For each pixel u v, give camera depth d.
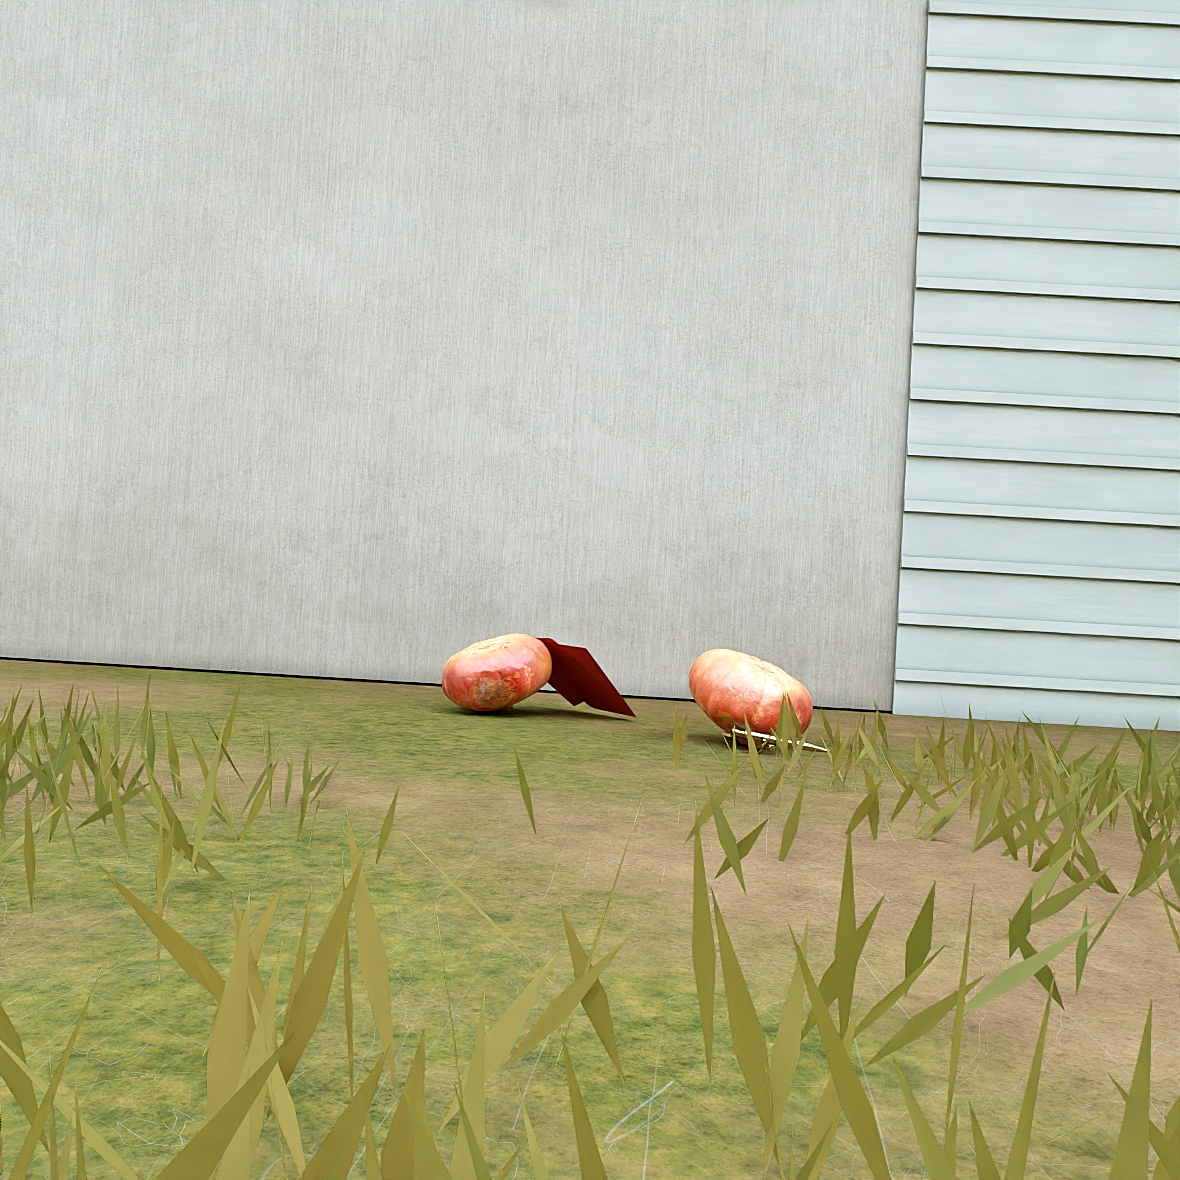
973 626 2.231
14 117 2.320
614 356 2.276
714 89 2.281
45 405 2.307
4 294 2.314
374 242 2.294
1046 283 2.239
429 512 2.281
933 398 2.241
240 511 2.291
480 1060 0.258
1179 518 2.223
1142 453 2.235
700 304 2.274
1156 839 0.857
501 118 2.292
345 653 2.280
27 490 2.304
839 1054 0.310
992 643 2.236
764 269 2.271
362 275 2.294
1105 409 2.234
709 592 2.262
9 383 2.310
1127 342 2.240
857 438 2.260
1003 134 2.254
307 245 2.298
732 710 1.477
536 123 2.290
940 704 2.236
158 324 2.303
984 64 2.251
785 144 2.275
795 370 2.266
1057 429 2.240
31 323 2.311
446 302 2.288
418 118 2.297
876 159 2.269
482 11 2.297
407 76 2.299
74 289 2.310
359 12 2.304
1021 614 2.235
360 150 2.299
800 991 0.370
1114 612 2.230
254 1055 0.302
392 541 2.282
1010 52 2.257
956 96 2.258
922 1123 0.236
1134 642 2.228
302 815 0.785
